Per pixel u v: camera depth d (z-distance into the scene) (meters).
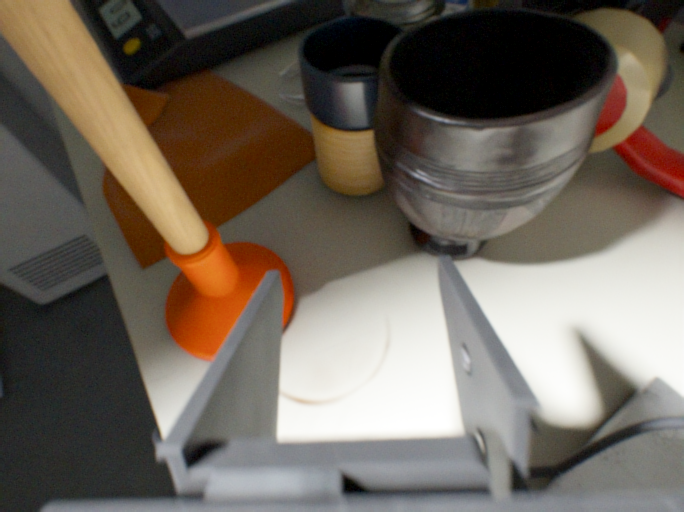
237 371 0.092
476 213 0.206
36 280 1.097
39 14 0.109
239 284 0.264
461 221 0.216
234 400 0.088
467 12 0.222
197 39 0.426
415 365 0.265
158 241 0.329
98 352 1.108
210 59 0.450
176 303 0.277
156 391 0.264
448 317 0.121
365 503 0.054
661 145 0.314
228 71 0.465
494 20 0.225
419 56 0.240
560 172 0.190
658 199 0.332
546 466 0.211
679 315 0.276
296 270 0.310
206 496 0.061
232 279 0.257
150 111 0.392
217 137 0.398
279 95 0.416
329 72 0.311
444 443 0.066
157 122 0.415
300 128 0.399
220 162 0.362
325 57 0.300
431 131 0.177
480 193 0.191
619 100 0.288
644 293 0.286
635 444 0.224
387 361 0.268
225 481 0.064
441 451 0.064
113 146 0.148
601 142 0.319
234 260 0.275
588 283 0.292
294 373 0.266
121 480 0.931
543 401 0.249
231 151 0.372
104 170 0.354
